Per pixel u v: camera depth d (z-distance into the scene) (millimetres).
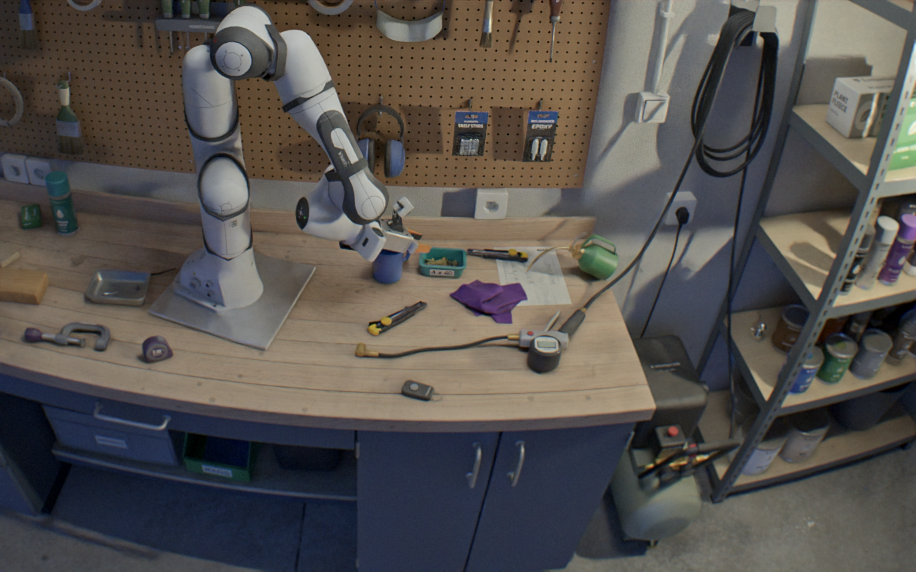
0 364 1139
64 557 1330
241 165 1323
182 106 1636
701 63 1586
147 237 1645
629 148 1660
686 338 1868
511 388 1191
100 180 1743
